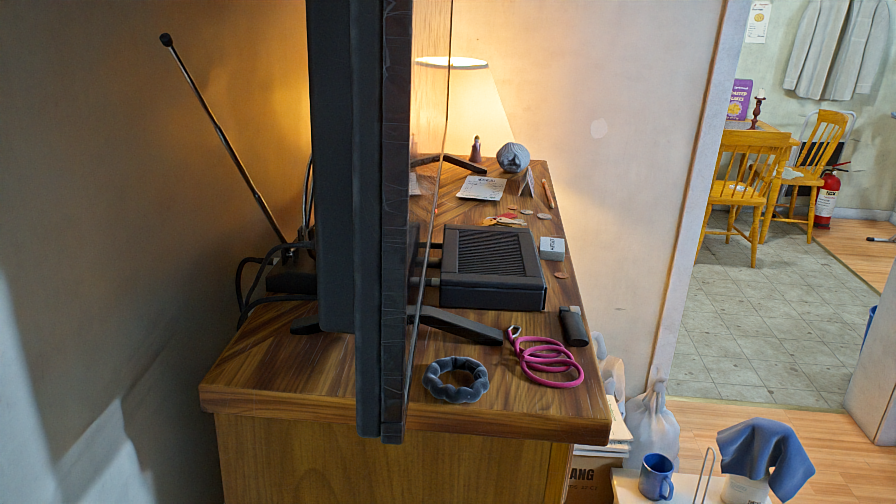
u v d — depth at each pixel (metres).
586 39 1.925
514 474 0.666
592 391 0.637
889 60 4.608
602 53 1.941
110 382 0.611
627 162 2.078
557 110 2.010
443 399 0.613
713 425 2.591
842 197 5.027
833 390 2.862
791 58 4.577
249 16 0.887
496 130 1.694
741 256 4.251
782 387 2.864
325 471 0.683
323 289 0.556
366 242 0.430
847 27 4.522
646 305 2.289
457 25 1.909
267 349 0.678
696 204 2.119
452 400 0.599
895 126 4.786
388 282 0.440
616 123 2.027
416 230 0.561
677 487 1.759
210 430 0.857
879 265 4.222
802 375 2.962
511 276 0.780
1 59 0.446
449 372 0.655
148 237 0.661
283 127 1.069
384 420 0.487
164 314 0.707
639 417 2.267
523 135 2.042
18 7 0.459
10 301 0.472
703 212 2.130
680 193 2.120
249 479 0.696
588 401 0.621
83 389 0.569
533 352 0.687
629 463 2.261
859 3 4.396
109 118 0.578
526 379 0.650
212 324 0.839
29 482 0.507
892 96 4.703
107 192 0.583
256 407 0.621
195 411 0.806
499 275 0.784
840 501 2.236
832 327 3.404
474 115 1.654
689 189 2.099
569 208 2.141
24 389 0.494
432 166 0.832
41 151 0.493
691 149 2.061
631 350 2.365
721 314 3.479
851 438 2.557
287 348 0.682
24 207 0.479
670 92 1.988
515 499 0.679
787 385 2.881
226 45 0.818
